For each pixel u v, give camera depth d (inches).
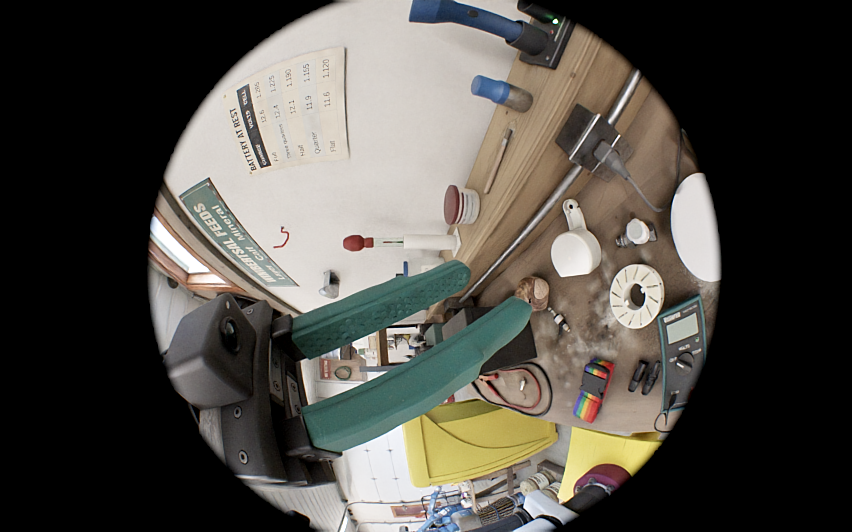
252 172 10.92
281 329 2.38
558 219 14.19
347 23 3.04
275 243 21.54
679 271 3.85
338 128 10.73
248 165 10.04
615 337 8.37
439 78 8.51
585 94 4.41
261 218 16.65
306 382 128.03
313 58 4.73
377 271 34.01
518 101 6.55
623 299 7.22
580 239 9.76
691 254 2.45
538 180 10.59
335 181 15.62
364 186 17.01
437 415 51.36
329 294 33.57
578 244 9.99
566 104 4.88
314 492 50.69
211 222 12.94
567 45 2.30
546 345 15.63
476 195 14.48
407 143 13.53
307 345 2.61
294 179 13.87
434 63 7.35
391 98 9.61
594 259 9.47
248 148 8.60
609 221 9.05
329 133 10.89
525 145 8.14
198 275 25.53
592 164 6.89
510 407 19.66
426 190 18.78
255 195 13.49
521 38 3.18
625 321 6.89
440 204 20.93
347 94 8.47
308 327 2.63
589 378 9.00
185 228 9.44
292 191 15.04
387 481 103.90
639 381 5.14
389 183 17.25
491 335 2.48
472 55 6.69
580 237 9.79
